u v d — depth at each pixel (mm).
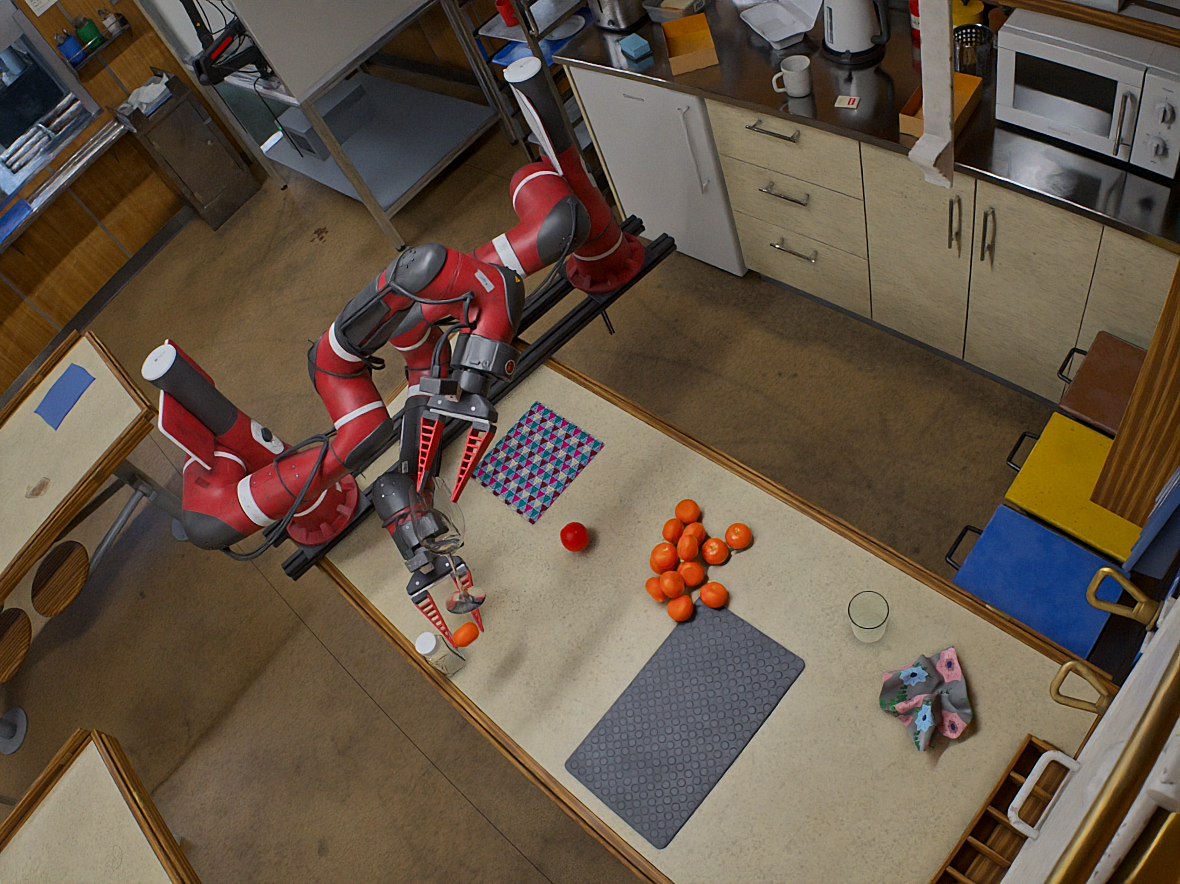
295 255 4004
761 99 2137
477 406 1257
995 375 2442
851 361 2674
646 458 1813
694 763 1427
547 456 1893
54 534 2392
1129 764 259
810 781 1351
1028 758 1244
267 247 4135
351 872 2242
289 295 3833
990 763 1268
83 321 4363
